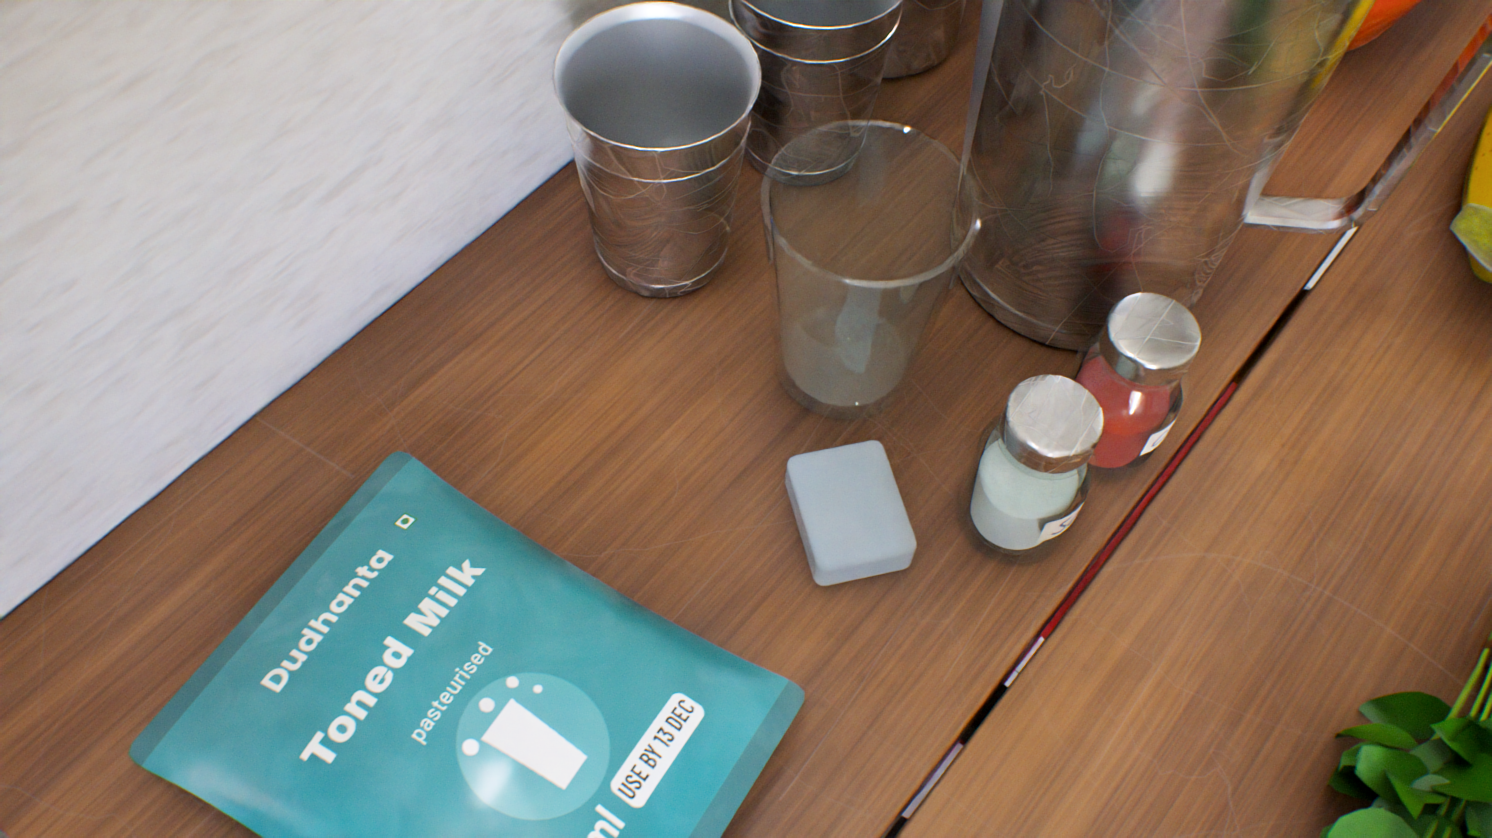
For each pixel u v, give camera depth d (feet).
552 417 1.613
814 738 1.412
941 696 1.441
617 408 1.623
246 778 1.259
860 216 1.800
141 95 1.207
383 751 1.243
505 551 1.376
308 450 1.577
